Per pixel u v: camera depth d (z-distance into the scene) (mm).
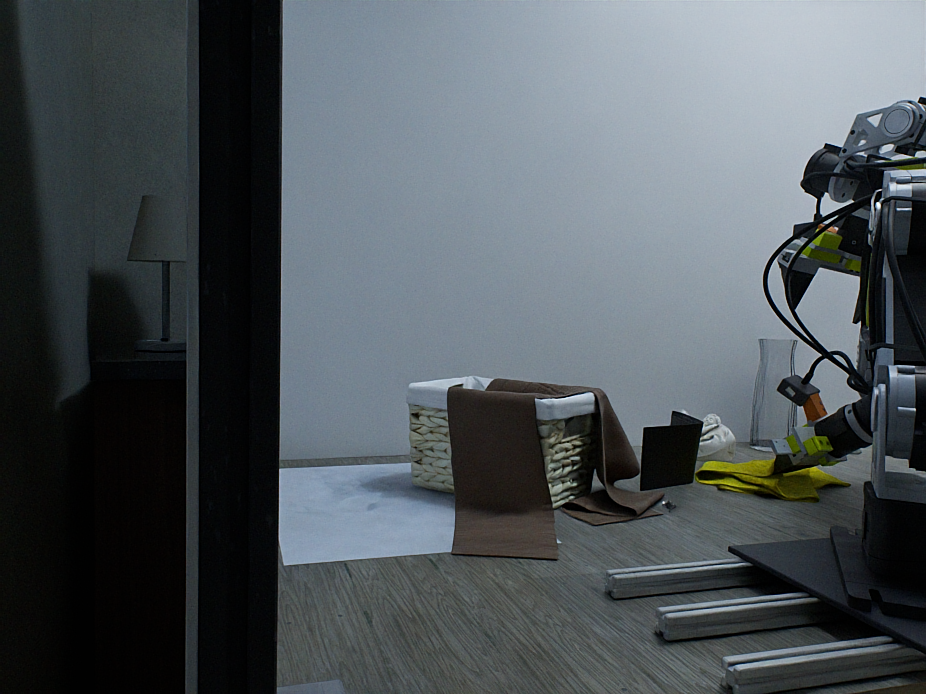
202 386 386
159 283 1996
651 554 803
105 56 1921
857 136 1060
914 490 646
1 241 1112
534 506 931
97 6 1908
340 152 1203
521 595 683
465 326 1285
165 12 1956
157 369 1543
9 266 1154
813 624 639
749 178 1432
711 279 1423
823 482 1117
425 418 1032
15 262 1188
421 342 1264
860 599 604
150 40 1950
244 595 408
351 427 1239
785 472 1139
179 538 1608
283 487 1039
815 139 1470
